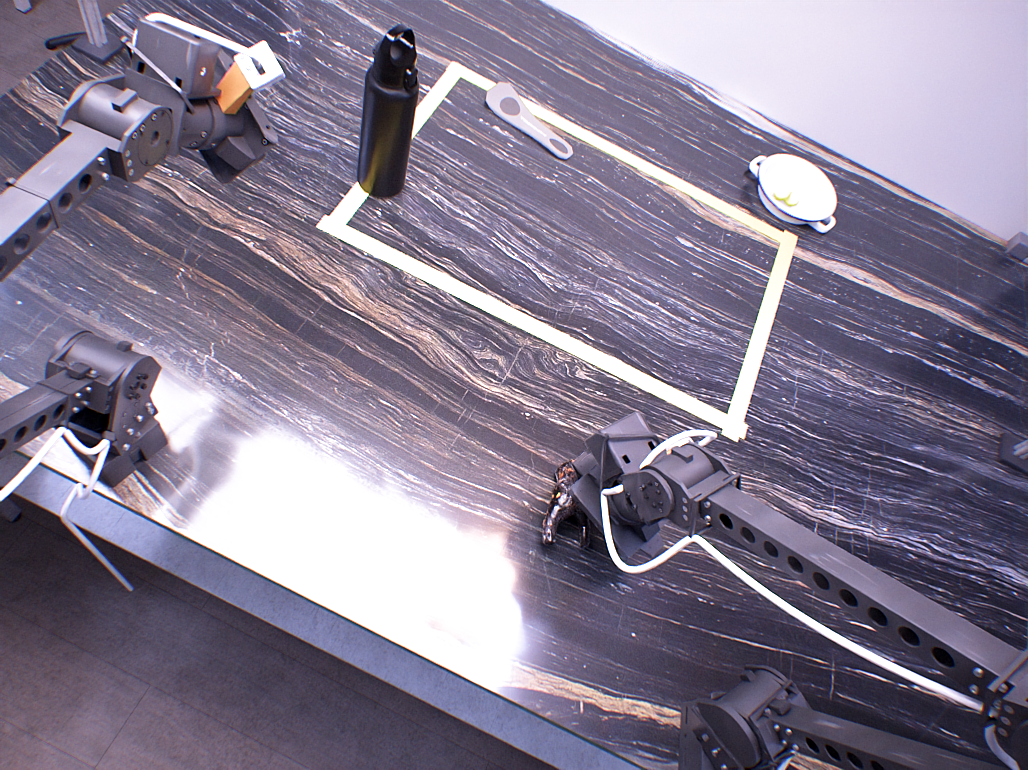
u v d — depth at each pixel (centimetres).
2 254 57.2
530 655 95.5
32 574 166.4
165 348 102.6
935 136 148.4
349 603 93.1
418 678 154.7
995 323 146.6
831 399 127.4
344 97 132.3
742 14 144.7
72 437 76.7
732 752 82.8
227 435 99.1
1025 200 151.3
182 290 107.3
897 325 139.6
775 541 67.2
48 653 160.2
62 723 155.1
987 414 134.7
